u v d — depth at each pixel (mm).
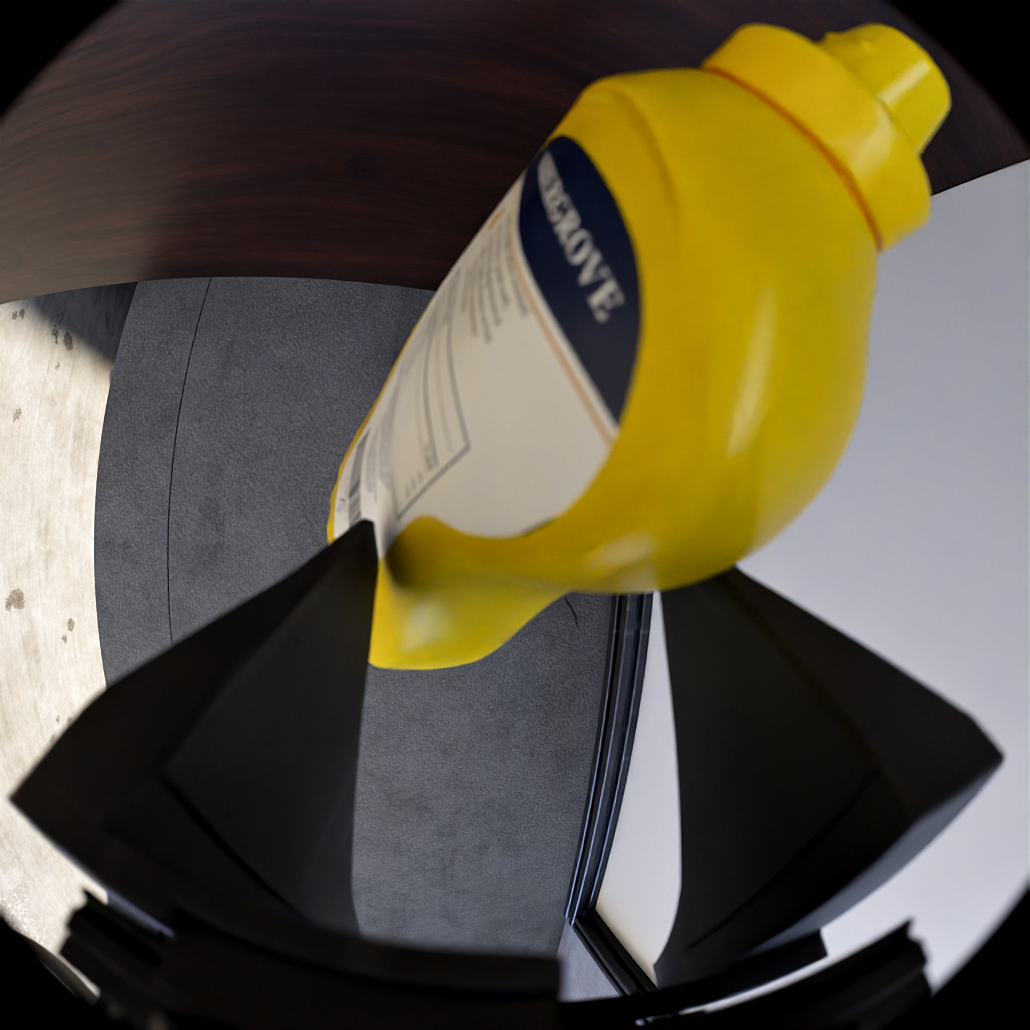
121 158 117
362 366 482
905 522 164
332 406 471
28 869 364
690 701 71
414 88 131
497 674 540
